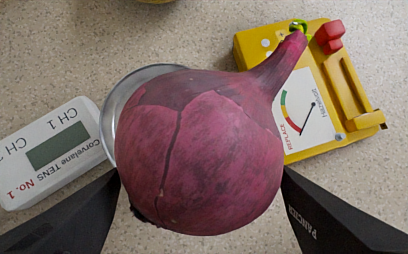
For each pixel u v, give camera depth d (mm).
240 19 294
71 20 282
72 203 92
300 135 240
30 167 225
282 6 301
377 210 259
